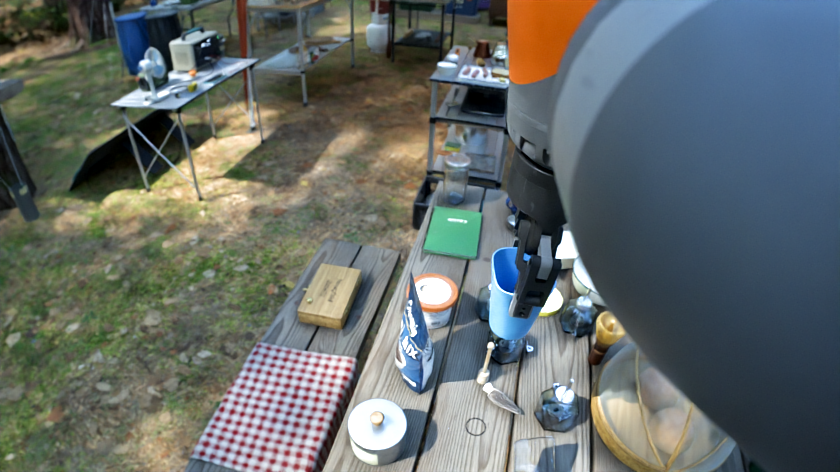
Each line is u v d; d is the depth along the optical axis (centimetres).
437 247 110.6
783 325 7.5
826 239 6.5
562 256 106.1
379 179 279.9
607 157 10.5
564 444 72.7
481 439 73.4
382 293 143.1
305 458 98.8
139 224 236.6
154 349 171.6
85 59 526.9
